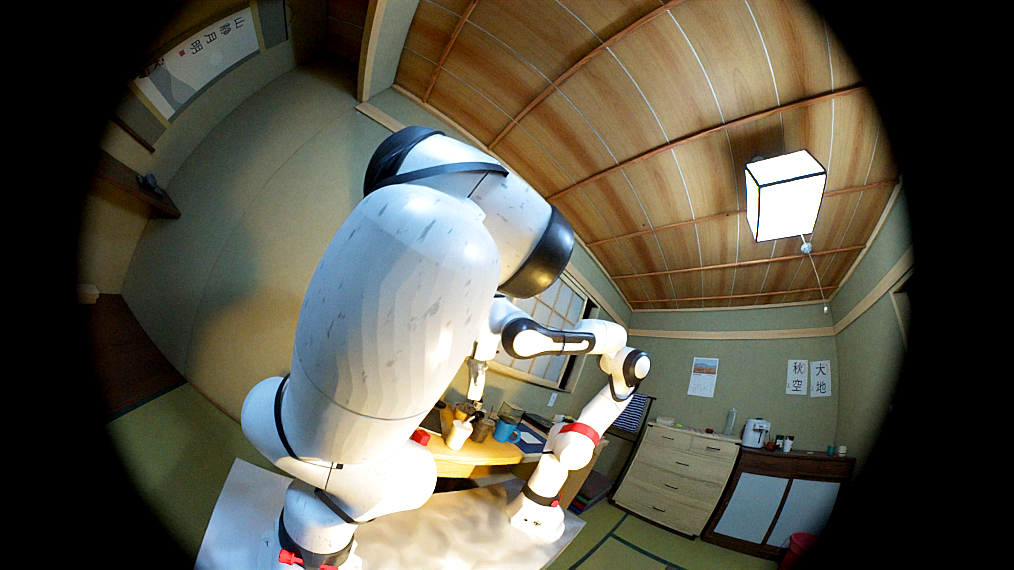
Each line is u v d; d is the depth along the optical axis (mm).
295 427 65
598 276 1831
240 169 383
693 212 823
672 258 1241
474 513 314
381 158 117
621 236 1374
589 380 1651
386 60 601
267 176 497
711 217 740
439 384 87
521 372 1187
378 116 819
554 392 1371
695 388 1136
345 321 58
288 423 67
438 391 91
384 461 125
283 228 576
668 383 1424
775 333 574
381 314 61
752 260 675
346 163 750
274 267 547
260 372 434
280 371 502
